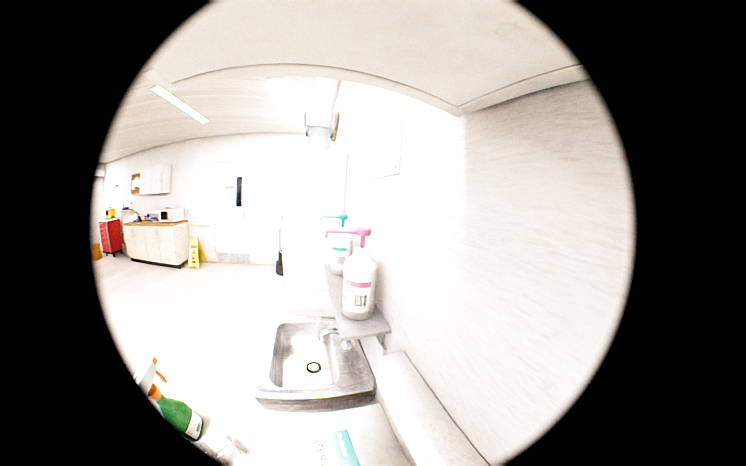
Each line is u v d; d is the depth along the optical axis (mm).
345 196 827
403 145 300
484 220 145
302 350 609
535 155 87
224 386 689
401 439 181
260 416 205
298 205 770
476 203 155
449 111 144
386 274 369
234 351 1067
